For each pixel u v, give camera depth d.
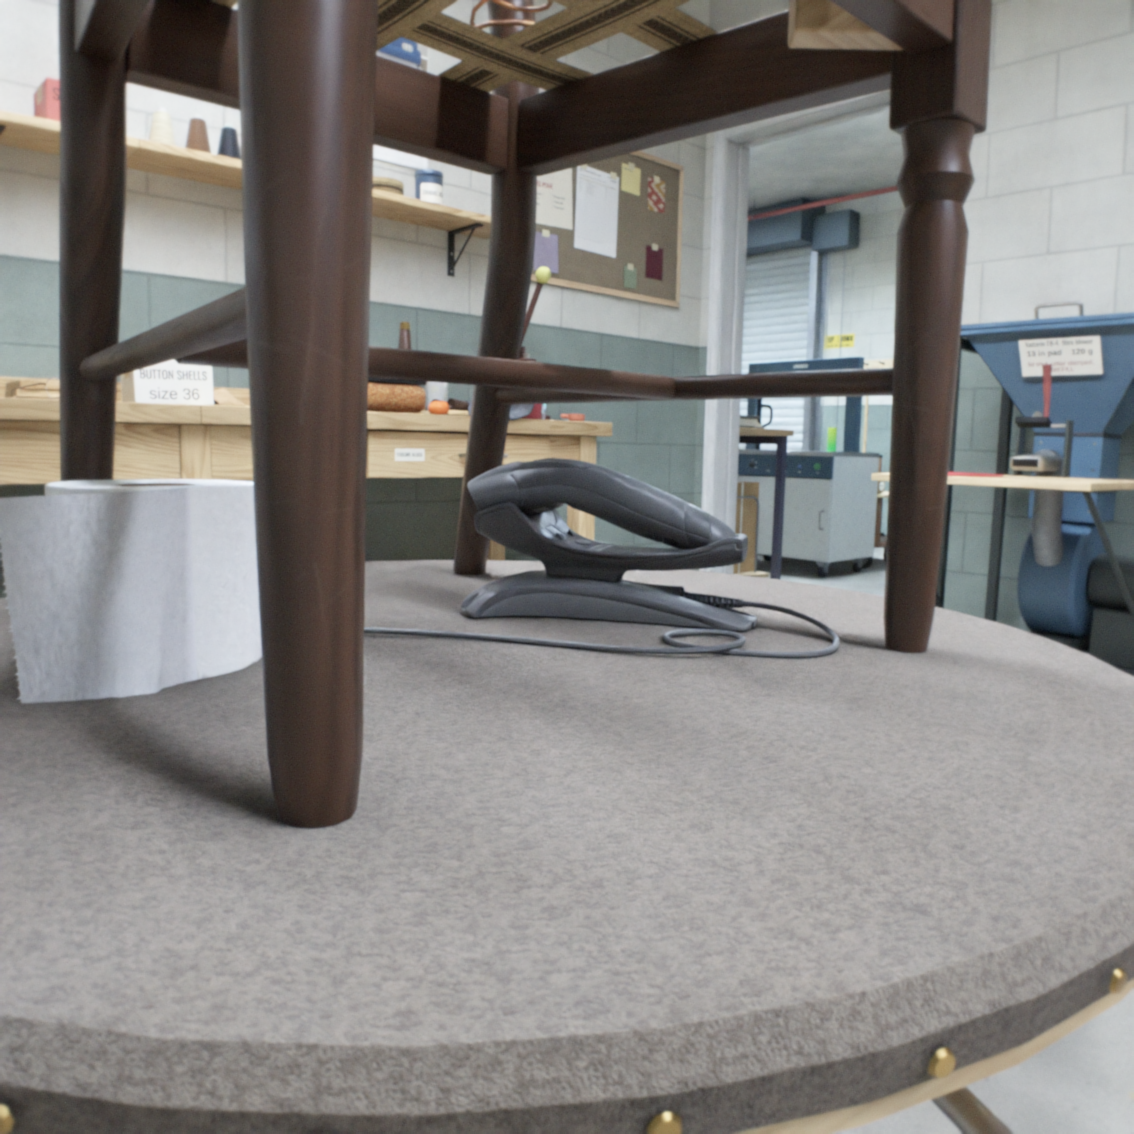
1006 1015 0.212
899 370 0.537
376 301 2.683
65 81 0.530
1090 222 2.560
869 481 5.751
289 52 0.245
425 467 2.221
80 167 0.536
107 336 0.576
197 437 1.849
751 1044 0.190
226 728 0.380
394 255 2.706
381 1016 0.189
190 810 0.294
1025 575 2.366
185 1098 0.173
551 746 0.367
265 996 0.195
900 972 0.209
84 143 0.533
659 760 0.353
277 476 0.264
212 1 0.578
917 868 0.263
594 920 0.231
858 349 7.638
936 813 0.304
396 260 2.713
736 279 3.628
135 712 0.398
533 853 0.269
